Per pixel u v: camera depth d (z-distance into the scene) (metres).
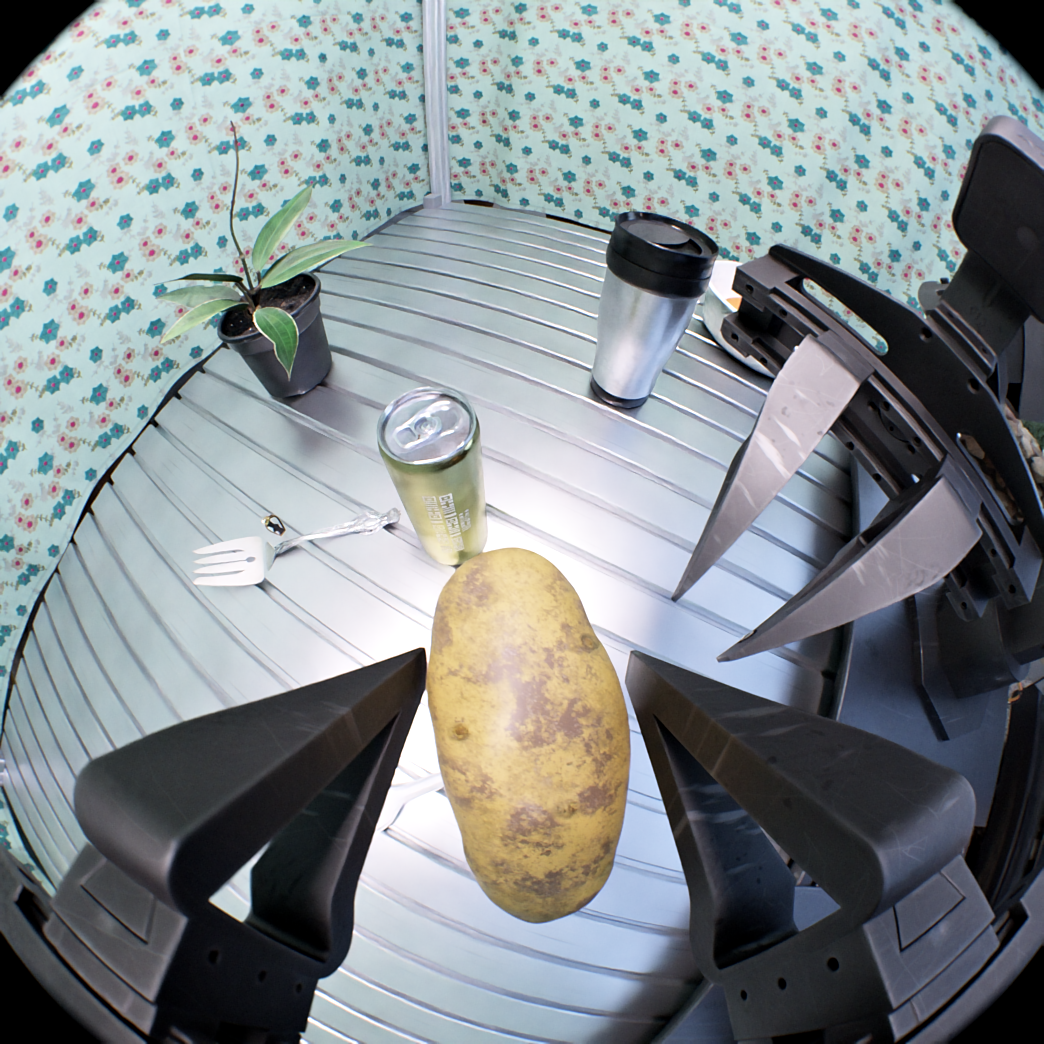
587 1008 0.136
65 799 0.133
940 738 0.182
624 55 0.282
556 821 0.062
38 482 0.209
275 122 0.259
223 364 0.394
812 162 0.298
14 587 0.186
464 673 0.076
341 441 0.355
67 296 0.164
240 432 0.345
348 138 0.378
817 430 0.076
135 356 0.300
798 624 0.073
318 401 0.363
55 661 0.201
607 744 0.073
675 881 0.190
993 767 0.149
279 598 0.283
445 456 0.175
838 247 0.391
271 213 0.369
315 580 0.281
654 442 0.357
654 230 0.240
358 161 0.430
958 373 0.062
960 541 0.054
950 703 0.188
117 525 0.285
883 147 0.205
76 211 0.117
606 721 0.074
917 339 0.071
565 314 0.441
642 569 0.300
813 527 0.326
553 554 0.302
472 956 0.158
